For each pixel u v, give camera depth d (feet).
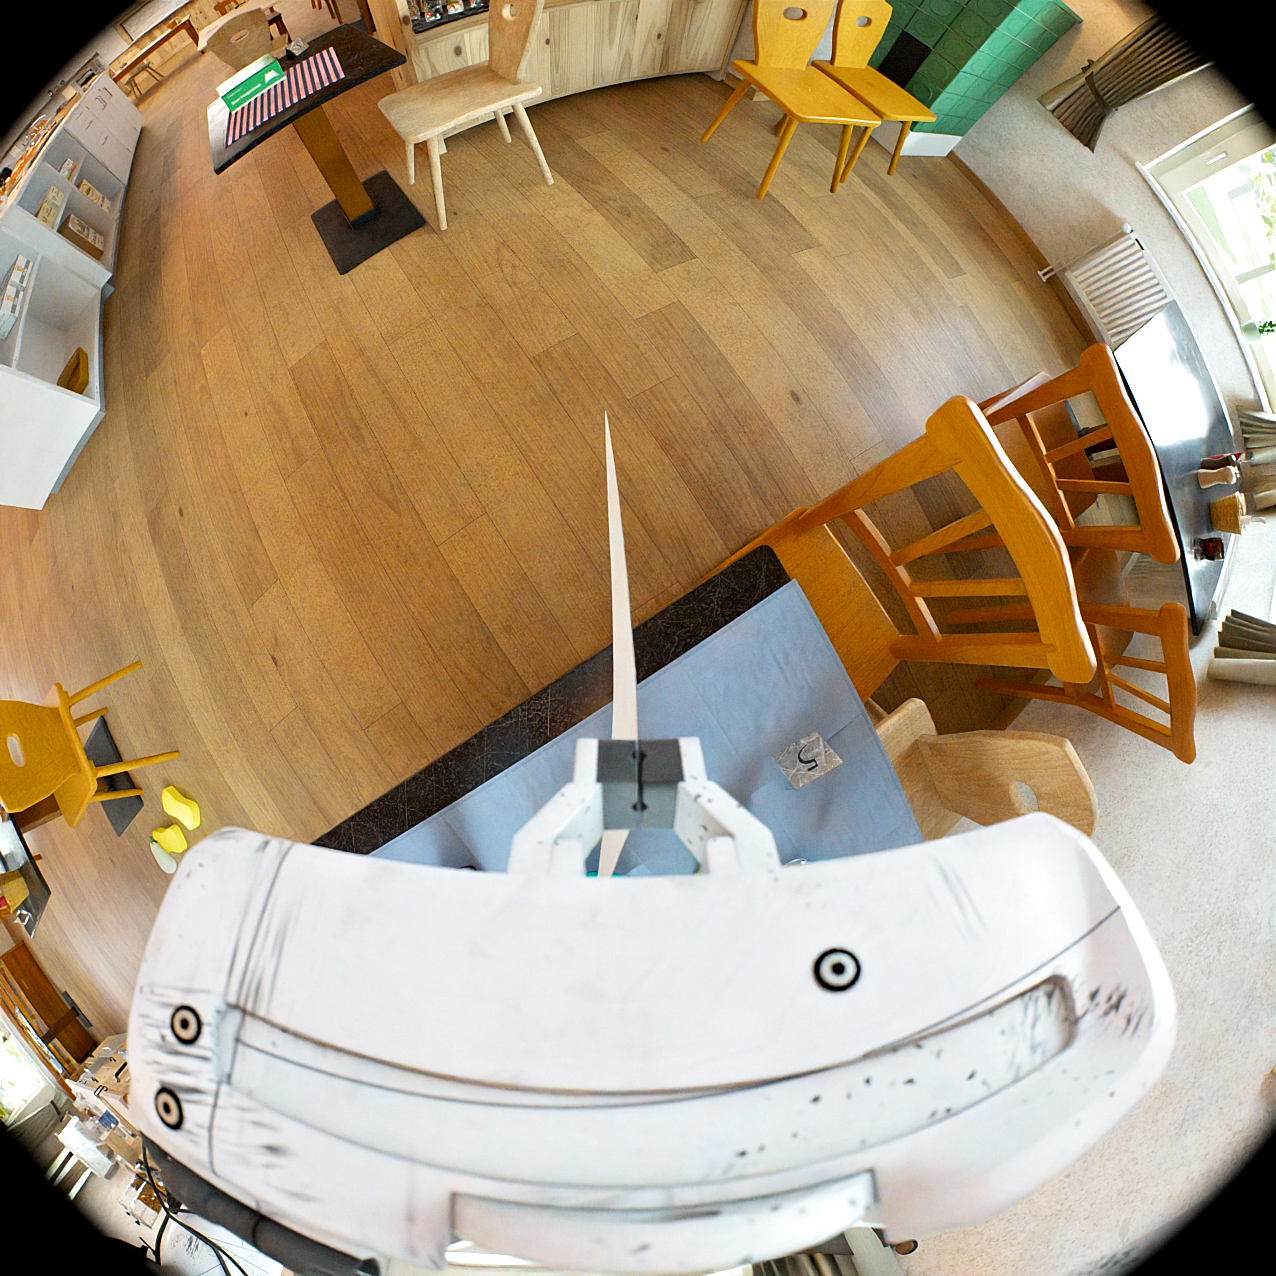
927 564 4.454
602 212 3.884
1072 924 0.174
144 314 3.180
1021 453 2.915
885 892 0.227
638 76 3.410
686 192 3.946
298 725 3.932
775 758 1.781
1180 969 0.975
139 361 3.277
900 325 4.281
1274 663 1.394
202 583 3.710
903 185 4.179
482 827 1.712
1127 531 1.964
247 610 3.802
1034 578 1.590
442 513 3.971
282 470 3.756
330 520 3.857
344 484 3.849
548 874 0.273
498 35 1.729
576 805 0.326
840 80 2.551
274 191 3.298
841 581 2.802
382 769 4.047
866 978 0.183
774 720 1.796
